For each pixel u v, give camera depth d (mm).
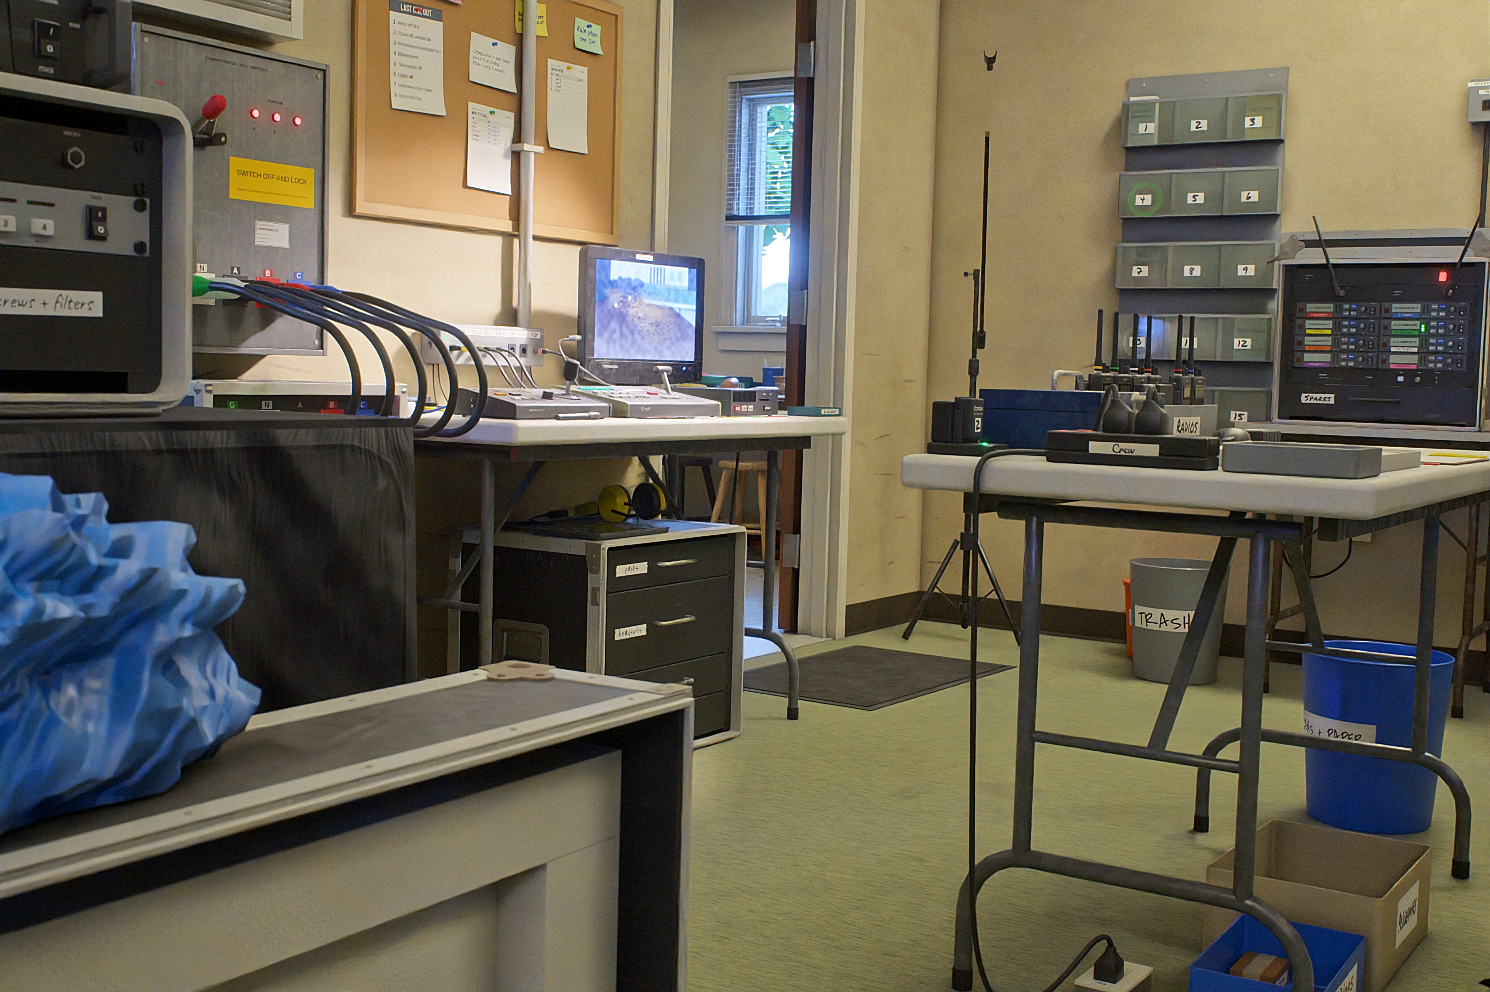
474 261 3825
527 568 3502
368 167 3522
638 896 1236
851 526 5359
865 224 5312
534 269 4000
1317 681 3221
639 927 1237
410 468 1257
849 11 5171
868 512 5446
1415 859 2601
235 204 3053
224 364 3257
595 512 3811
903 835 3071
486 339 3788
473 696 1171
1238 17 5090
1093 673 4822
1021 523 5559
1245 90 5083
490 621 3237
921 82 5565
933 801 3322
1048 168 5451
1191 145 5182
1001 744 3855
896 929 2550
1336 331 4471
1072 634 5473
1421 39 4804
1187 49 5181
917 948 2468
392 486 1241
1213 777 3591
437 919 1144
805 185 5308
